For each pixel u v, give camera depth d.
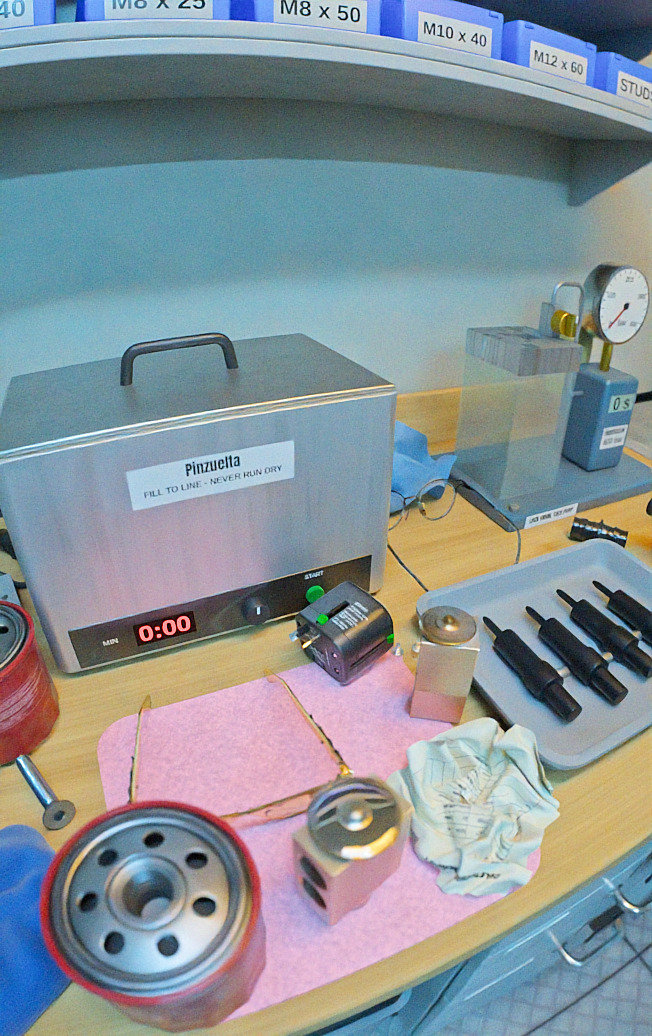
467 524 0.642
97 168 0.490
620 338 0.648
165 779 0.359
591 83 0.469
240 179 0.554
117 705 0.417
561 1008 0.846
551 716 0.405
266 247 0.607
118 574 0.403
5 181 0.458
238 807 0.344
